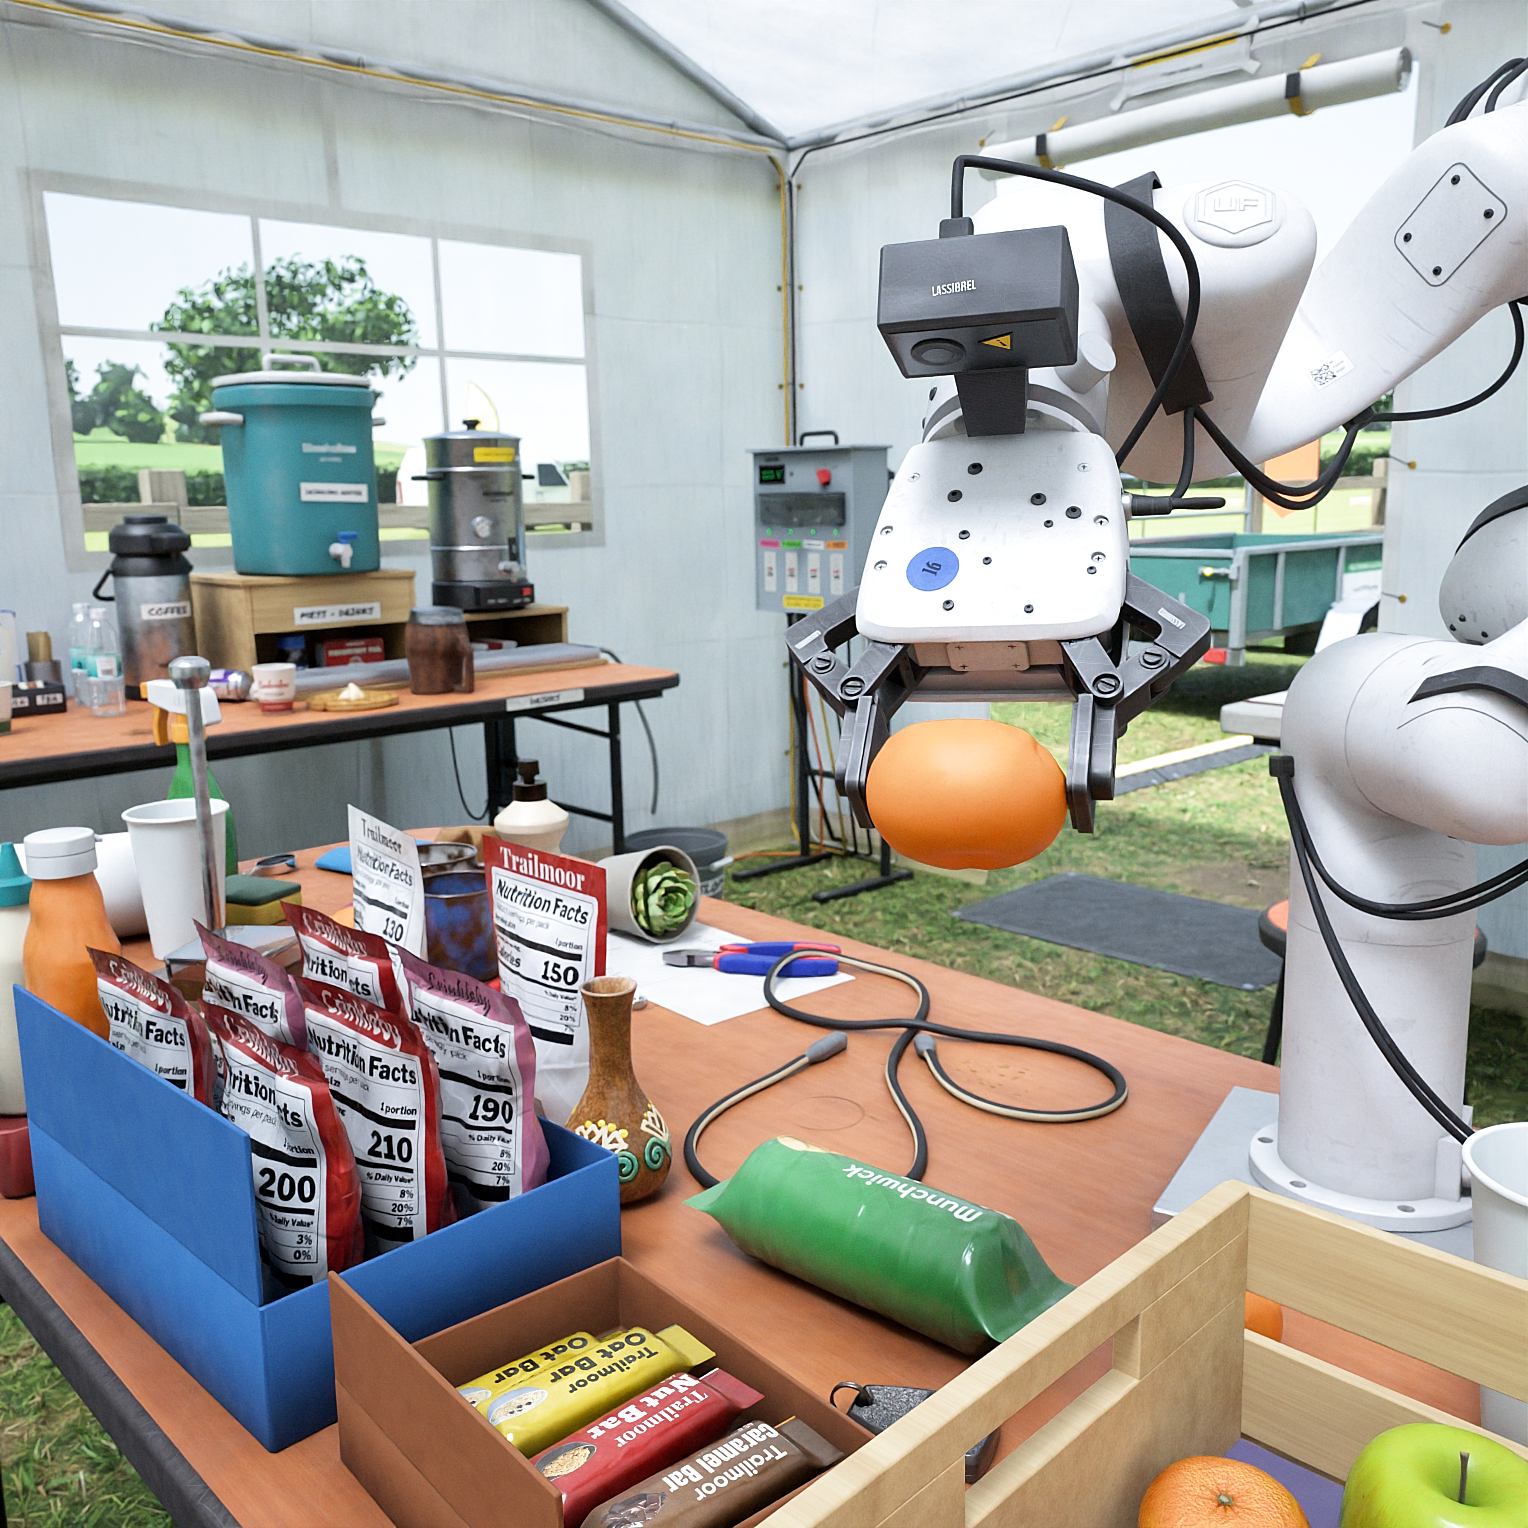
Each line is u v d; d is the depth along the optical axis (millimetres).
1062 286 497
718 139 4210
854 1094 1008
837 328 4361
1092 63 3601
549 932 921
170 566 2994
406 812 3799
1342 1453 598
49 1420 1873
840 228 4288
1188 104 3344
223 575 3181
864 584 560
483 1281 716
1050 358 531
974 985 1221
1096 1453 537
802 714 4381
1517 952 3159
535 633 3678
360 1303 599
